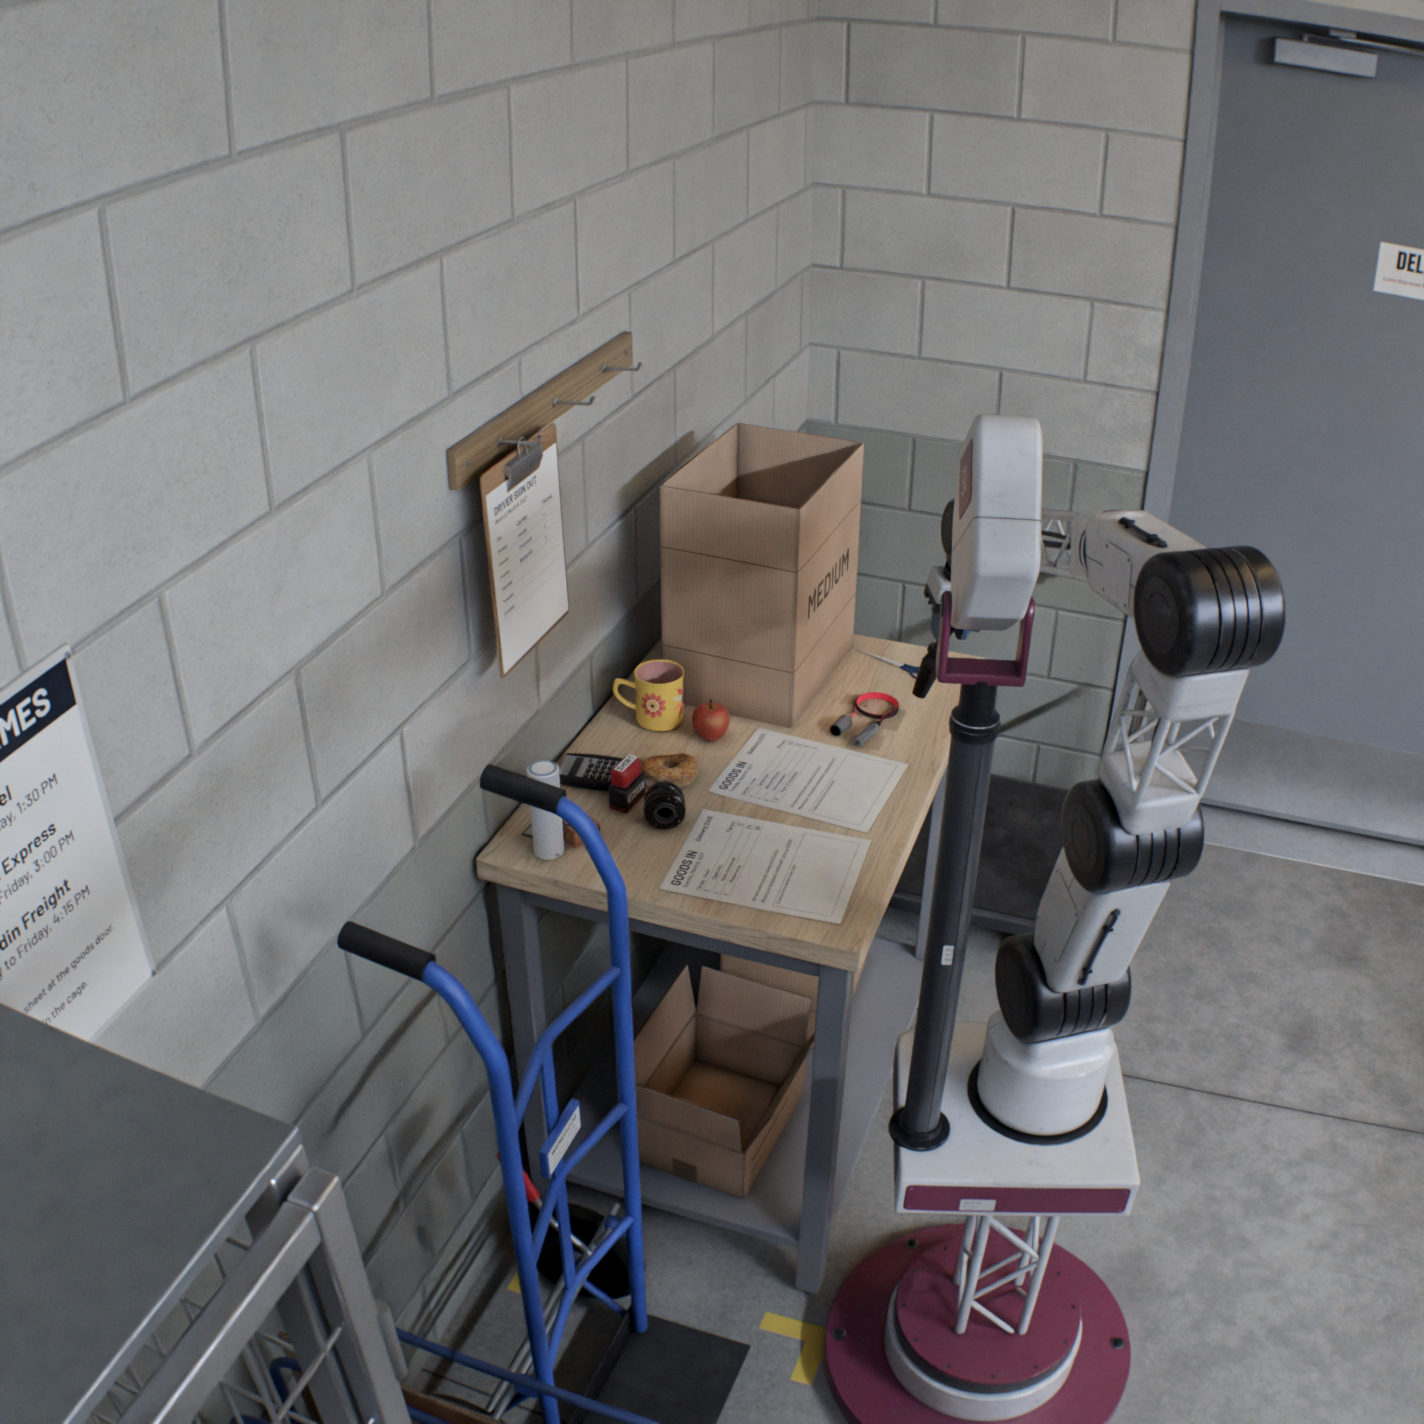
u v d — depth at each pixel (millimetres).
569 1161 1983
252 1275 597
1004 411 3355
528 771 2125
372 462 1728
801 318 3352
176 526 1394
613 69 2127
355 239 1587
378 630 1821
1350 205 2952
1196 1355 2335
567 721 2472
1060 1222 2632
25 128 1068
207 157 1306
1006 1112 1955
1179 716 1471
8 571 1175
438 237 1760
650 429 2581
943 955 1770
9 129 1051
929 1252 2396
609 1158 2596
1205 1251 2546
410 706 1938
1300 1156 2742
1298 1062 2983
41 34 1052
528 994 2339
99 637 1312
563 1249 2040
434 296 1783
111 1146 632
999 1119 1972
